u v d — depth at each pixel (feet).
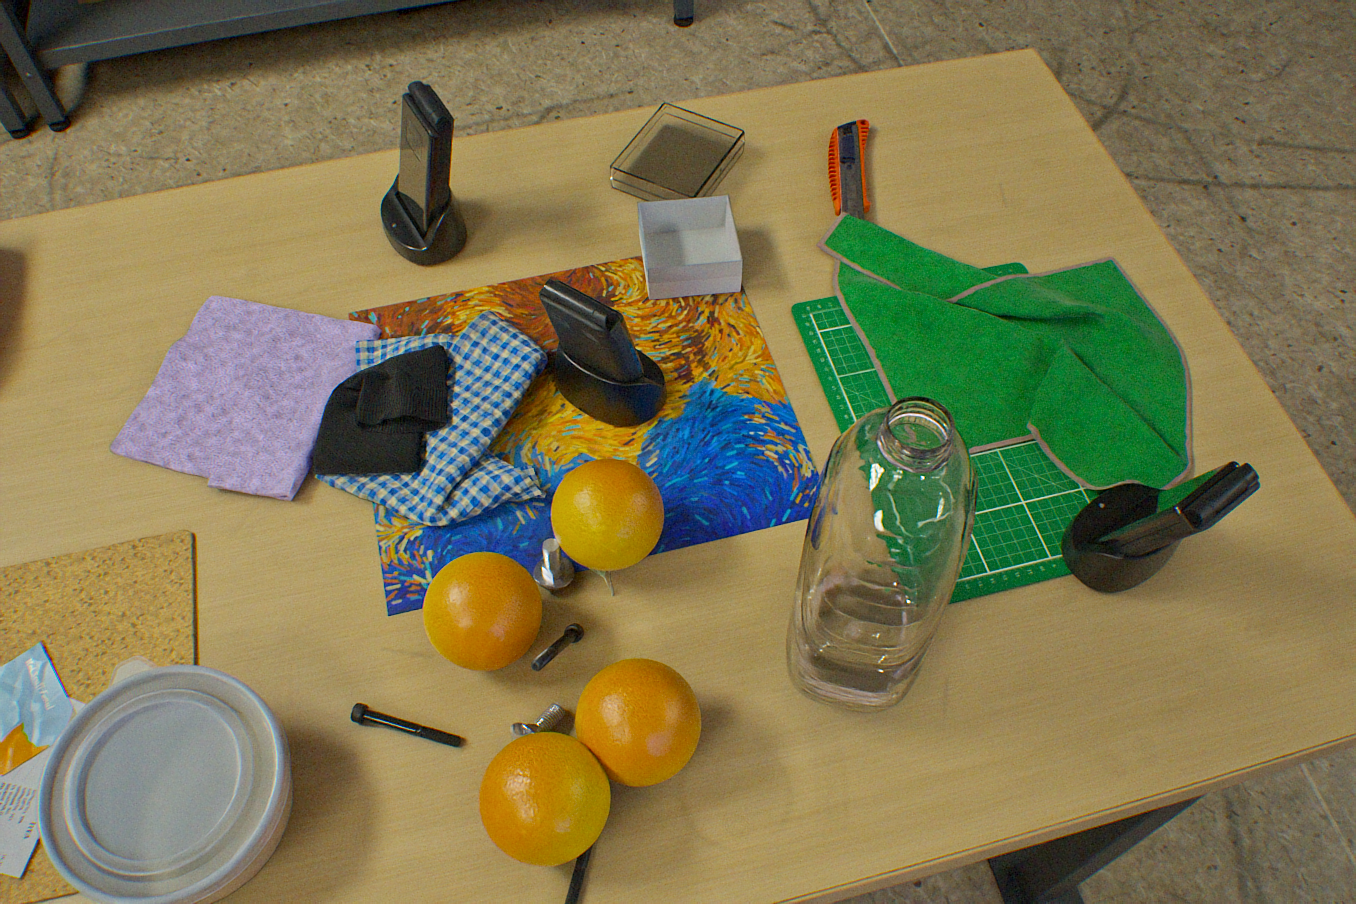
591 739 2.200
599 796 2.133
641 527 2.458
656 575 2.632
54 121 7.193
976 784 2.353
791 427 2.870
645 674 2.228
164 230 3.268
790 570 2.641
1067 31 7.910
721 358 2.996
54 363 2.983
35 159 7.110
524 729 2.324
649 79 7.550
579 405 2.865
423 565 2.639
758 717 2.437
